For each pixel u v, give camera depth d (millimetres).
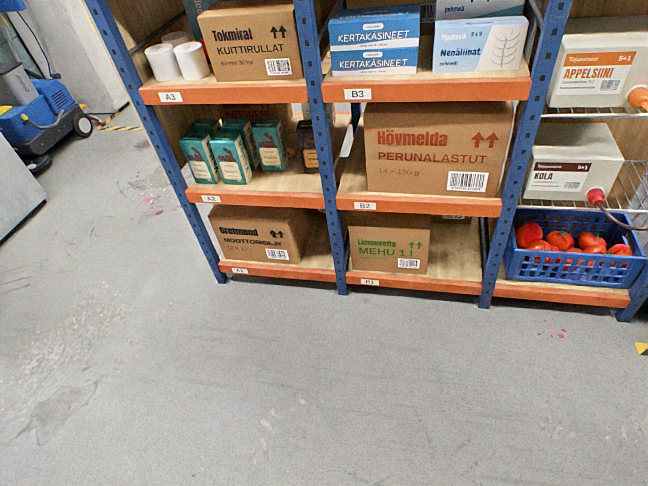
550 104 1054
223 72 1148
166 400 1479
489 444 1255
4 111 2559
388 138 1192
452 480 1198
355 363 1496
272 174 1489
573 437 1242
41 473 1347
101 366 1611
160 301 1814
